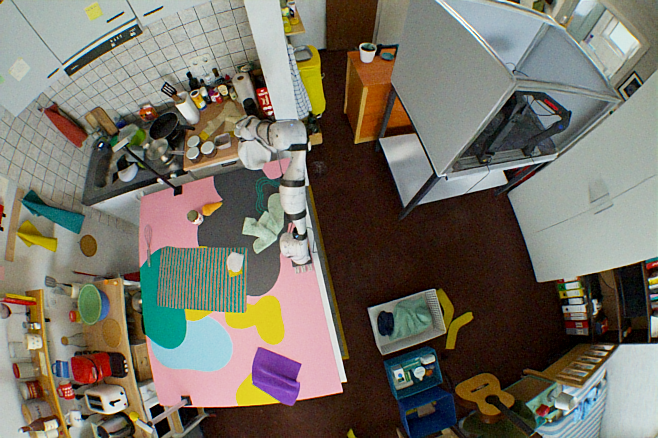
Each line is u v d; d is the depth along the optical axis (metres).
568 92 0.650
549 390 1.161
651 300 0.707
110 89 1.187
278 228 1.281
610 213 0.999
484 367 1.694
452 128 1.041
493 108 0.742
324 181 2.295
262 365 1.061
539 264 1.820
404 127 2.290
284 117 1.351
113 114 1.372
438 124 1.150
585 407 0.947
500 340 1.761
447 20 0.781
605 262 1.062
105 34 0.663
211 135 1.435
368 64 1.741
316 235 2.133
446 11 0.759
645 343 0.640
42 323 0.658
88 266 1.297
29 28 0.356
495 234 2.083
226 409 1.653
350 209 2.200
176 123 1.457
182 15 0.952
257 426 1.606
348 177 2.302
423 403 1.416
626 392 0.747
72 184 1.242
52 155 1.043
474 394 1.353
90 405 0.761
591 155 1.093
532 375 1.488
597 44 1.560
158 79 1.290
